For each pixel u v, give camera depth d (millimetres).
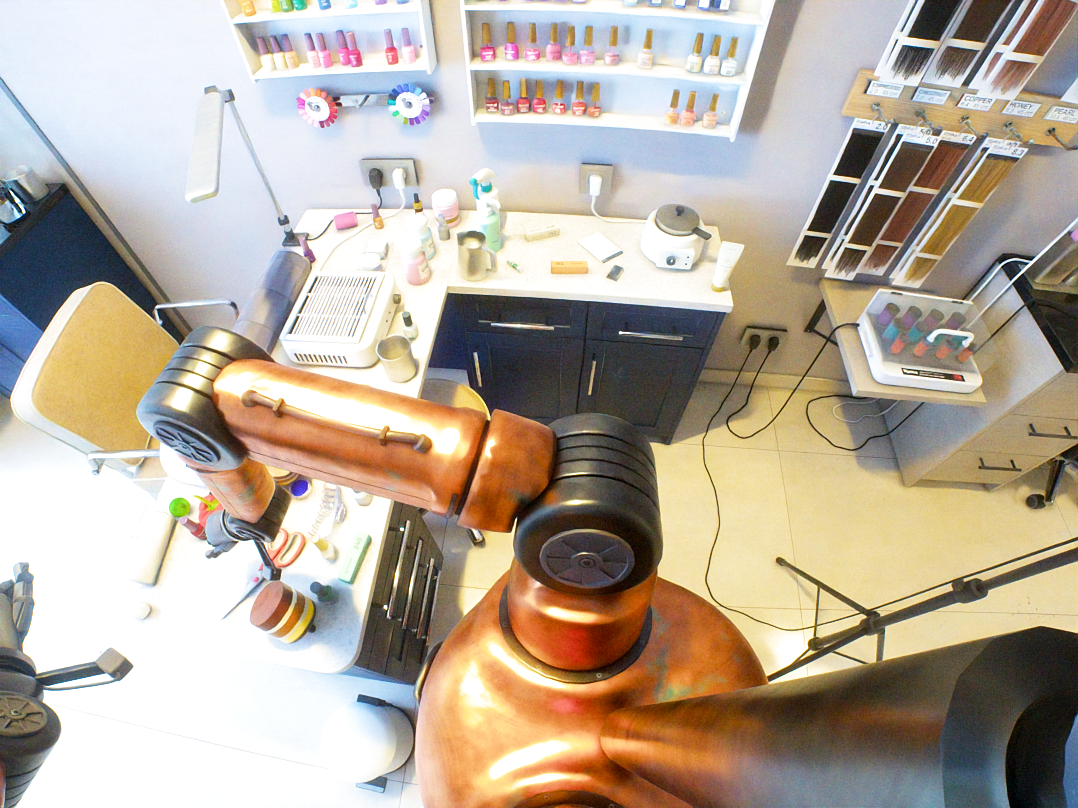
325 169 1386
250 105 1219
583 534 344
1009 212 1242
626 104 1155
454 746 429
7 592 397
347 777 1110
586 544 353
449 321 1842
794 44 993
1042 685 65
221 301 1431
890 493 1777
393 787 1305
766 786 110
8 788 265
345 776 1110
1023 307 1253
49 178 1430
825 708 98
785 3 928
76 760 1303
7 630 364
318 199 1477
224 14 1024
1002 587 1567
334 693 1442
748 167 1266
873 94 1035
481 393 1715
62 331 1138
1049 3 790
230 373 366
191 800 1263
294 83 1167
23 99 1205
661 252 1263
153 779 1287
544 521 346
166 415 341
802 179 1271
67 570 1623
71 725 1354
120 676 372
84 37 1067
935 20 850
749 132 1184
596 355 1492
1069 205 1194
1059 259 1186
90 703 1390
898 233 1315
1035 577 1580
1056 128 1024
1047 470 1811
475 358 1486
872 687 87
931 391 1301
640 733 265
